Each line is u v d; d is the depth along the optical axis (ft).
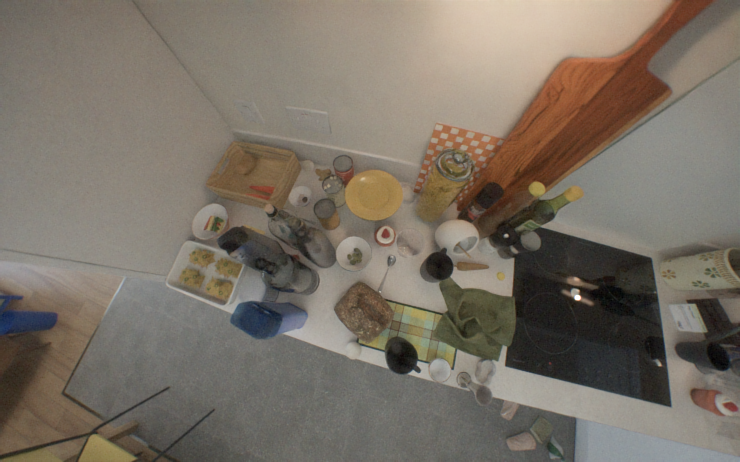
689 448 2.258
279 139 2.456
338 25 1.206
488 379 1.865
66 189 1.255
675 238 1.962
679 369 1.817
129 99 1.462
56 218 1.238
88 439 2.894
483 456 3.841
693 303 1.981
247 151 2.678
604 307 2.044
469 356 1.960
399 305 2.135
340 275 2.263
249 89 1.871
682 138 1.137
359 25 1.179
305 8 1.156
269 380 4.428
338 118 1.962
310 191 2.497
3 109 0.928
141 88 1.515
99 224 1.485
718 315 1.825
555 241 2.312
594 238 2.327
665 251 2.194
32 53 0.965
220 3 1.219
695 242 1.901
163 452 3.038
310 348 4.653
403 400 4.256
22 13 0.893
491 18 0.977
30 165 1.073
